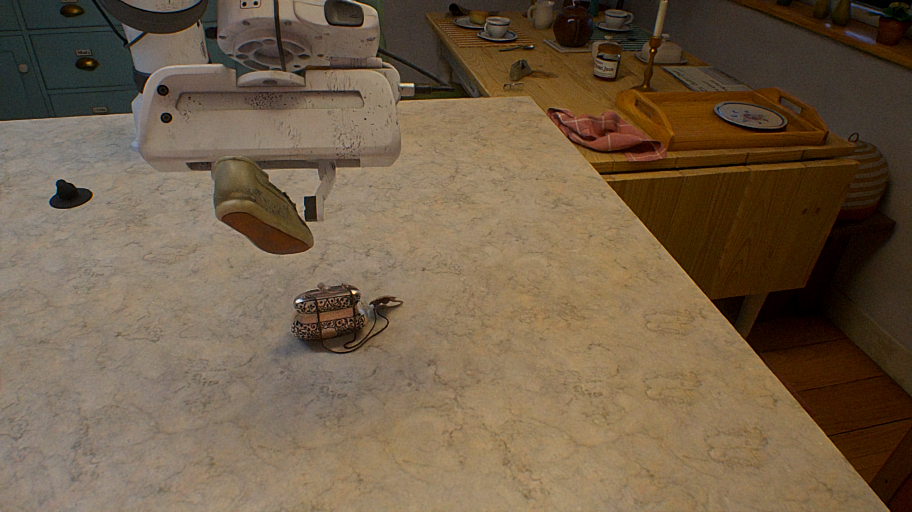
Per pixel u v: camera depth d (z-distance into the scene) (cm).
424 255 74.6
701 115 155.5
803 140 142.5
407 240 77.2
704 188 138.0
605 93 169.1
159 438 50.2
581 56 199.4
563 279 71.4
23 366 56.3
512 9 337.2
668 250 146.8
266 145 45.1
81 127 103.9
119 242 74.5
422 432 52.0
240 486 46.8
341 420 52.8
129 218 79.3
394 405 54.4
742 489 48.1
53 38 253.3
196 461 48.5
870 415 170.5
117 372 56.3
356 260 73.1
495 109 117.2
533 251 76.2
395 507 45.9
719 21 250.8
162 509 44.8
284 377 56.7
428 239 77.6
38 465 47.4
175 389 54.9
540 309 66.6
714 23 254.2
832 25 197.3
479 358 59.9
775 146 141.9
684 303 68.4
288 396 54.8
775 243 154.0
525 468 49.3
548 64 190.2
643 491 47.8
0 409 51.8
